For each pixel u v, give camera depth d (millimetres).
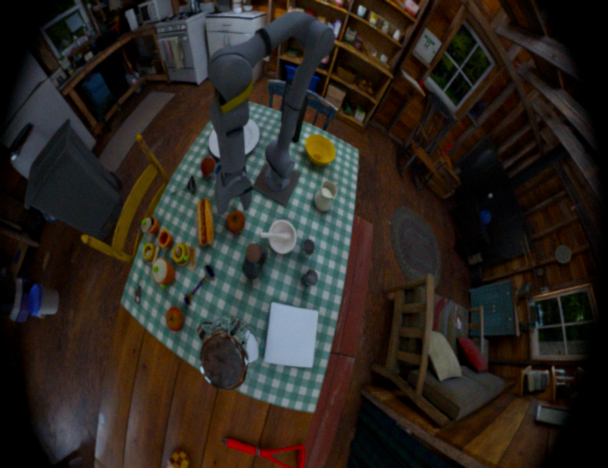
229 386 231
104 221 776
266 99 1921
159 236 431
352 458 733
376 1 910
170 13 1117
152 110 1504
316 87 1995
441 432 349
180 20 965
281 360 426
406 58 1264
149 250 420
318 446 558
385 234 1630
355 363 1155
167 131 1450
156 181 1242
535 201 831
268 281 519
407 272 1551
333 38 240
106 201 744
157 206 495
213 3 1150
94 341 599
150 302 390
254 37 179
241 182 364
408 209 1858
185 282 450
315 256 581
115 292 826
